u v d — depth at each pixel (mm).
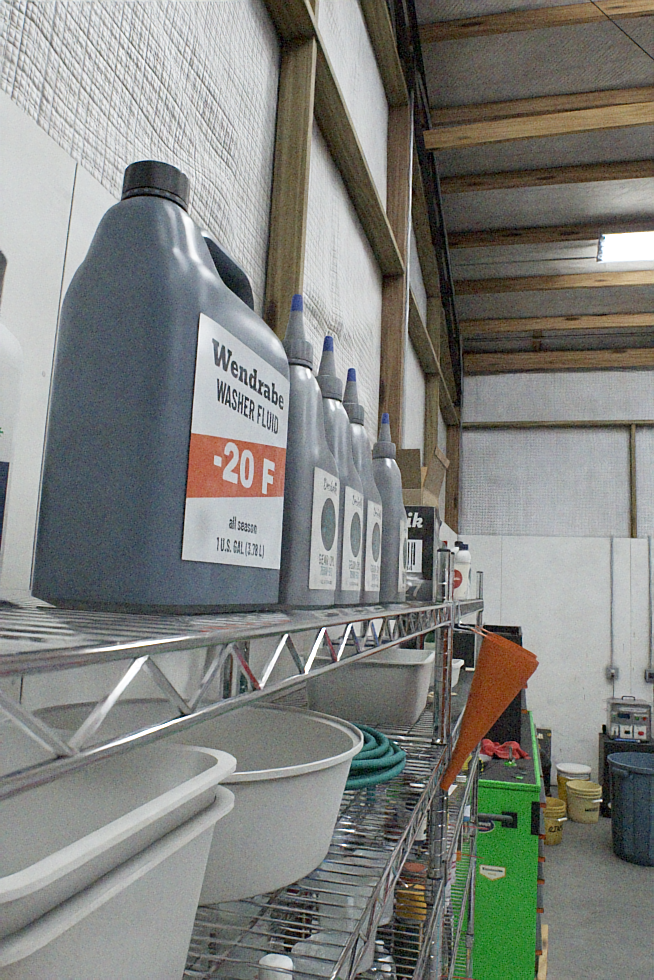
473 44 4232
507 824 2652
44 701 911
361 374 3327
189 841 417
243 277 566
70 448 413
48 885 288
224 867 573
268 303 2048
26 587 878
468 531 7179
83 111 1169
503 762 3028
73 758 192
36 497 896
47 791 512
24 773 173
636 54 4142
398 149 3937
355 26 3168
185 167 1508
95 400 413
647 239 5349
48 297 913
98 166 1201
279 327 2028
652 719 6376
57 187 925
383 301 3827
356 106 3102
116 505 398
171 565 397
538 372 7214
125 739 218
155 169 444
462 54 4303
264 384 510
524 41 4169
